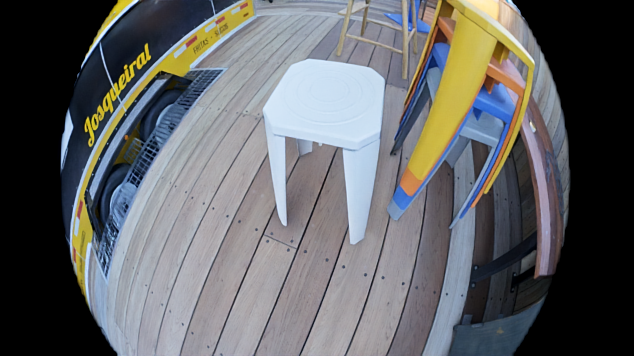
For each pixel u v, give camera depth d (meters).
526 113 0.457
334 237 0.766
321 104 0.448
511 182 0.803
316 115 0.431
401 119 0.753
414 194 0.626
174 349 0.517
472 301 0.566
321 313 0.634
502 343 0.188
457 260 0.668
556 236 0.202
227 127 1.078
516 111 0.285
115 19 0.370
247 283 0.692
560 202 0.229
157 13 0.874
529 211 0.609
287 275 0.720
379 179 0.871
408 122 0.762
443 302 0.596
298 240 0.767
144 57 0.992
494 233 0.693
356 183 0.492
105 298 0.539
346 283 0.681
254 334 0.596
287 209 0.830
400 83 1.195
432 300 0.609
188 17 1.222
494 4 0.659
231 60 1.478
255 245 0.764
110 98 0.802
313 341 0.583
